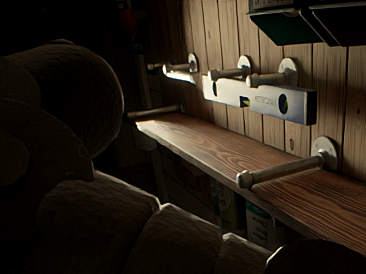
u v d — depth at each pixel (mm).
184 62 1185
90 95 75
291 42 555
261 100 762
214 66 1018
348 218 535
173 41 1212
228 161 798
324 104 689
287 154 816
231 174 727
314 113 657
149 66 1216
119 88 84
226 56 947
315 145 735
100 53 2344
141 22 1404
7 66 64
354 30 445
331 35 436
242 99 841
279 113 721
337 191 622
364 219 530
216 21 938
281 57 758
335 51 628
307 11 426
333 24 428
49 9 2286
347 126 655
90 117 76
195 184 1423
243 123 970
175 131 1061
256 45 821
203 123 1130
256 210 804
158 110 1268
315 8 397
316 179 676
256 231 832
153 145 1381
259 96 764
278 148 862
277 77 731
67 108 70
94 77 76
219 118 1082
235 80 830
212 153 856
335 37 437
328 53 643
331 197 603
